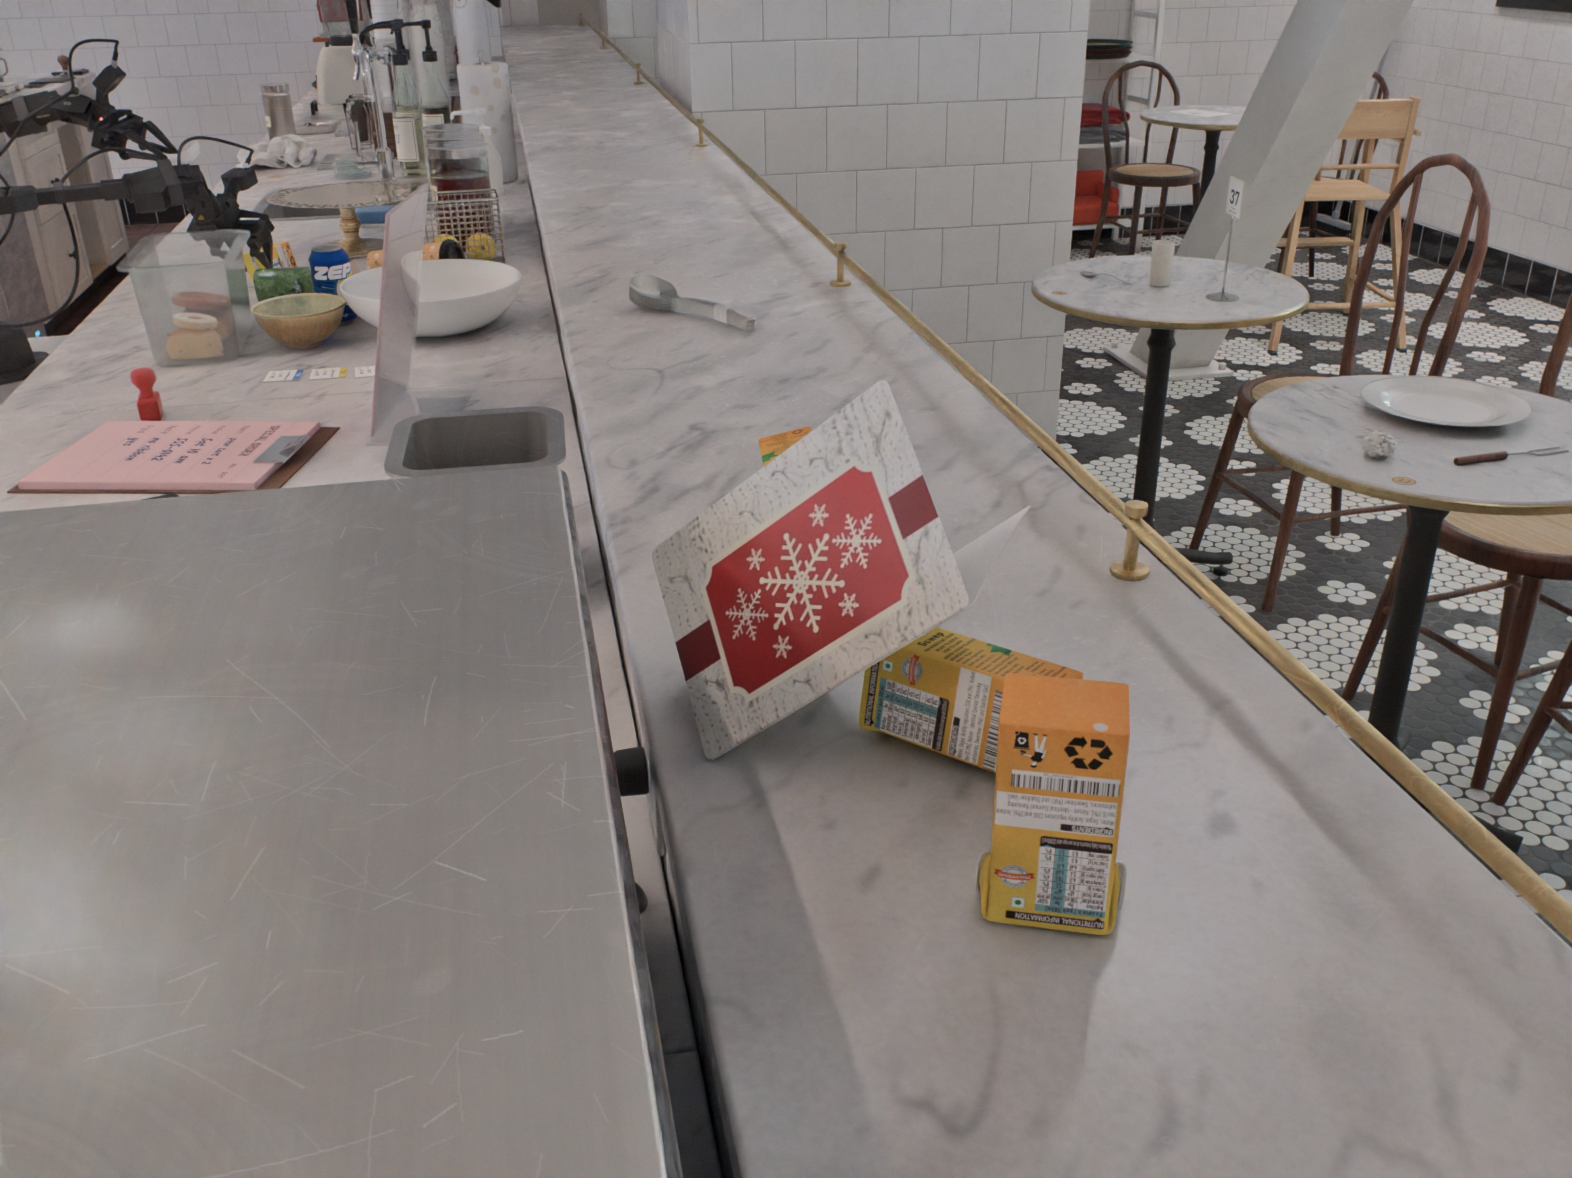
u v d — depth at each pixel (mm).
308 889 426
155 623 590
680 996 826
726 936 590
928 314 3637
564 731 507
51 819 461
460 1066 359
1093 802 554
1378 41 3765
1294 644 3113
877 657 646
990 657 695
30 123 2468
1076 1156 483
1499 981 559
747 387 1279
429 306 2038
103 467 1613
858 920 598
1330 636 3145
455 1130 340
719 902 611
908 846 645
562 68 4063
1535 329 5401
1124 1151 485
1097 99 6687
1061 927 586
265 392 1903
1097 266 3243
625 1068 358
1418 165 3157
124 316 2285
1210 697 764
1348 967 568
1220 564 3433
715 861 637
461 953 399
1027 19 3360
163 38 7309
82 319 5842
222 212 2329
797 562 689
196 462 1624
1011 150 3492
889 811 671
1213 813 666
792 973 569
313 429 1734
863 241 3517
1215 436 4352
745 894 615
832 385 1281
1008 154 3495
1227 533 3673
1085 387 4819
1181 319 2812
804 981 565
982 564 666
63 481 1574
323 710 523
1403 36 6494
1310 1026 538
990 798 680
